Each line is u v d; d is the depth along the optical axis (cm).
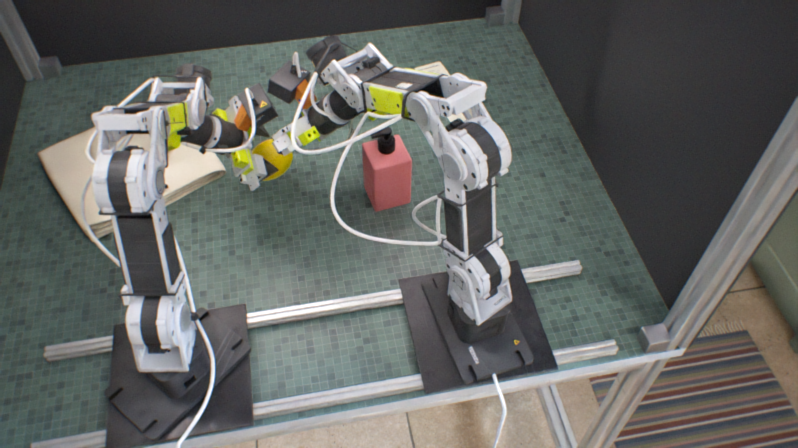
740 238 93.1
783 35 84.7
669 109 113.0
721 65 97.7
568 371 116.4
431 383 111.4
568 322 121.8
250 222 136.1
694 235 111.2
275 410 109.0
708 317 110.8
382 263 129.8
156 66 167.2
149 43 166.7
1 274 127.9
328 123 117.1
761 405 208.1
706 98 102.5
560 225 135.8
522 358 113.5
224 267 129.1
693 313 108.4
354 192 141.2
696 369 215.7
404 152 130.7
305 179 143.5
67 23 158.5
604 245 132.7
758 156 92.7
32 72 163.0
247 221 136.2
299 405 109.5
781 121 87.3
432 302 120.0
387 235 134.1
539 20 163.8
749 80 92.2
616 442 201.1
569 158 147.7
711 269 100.8
